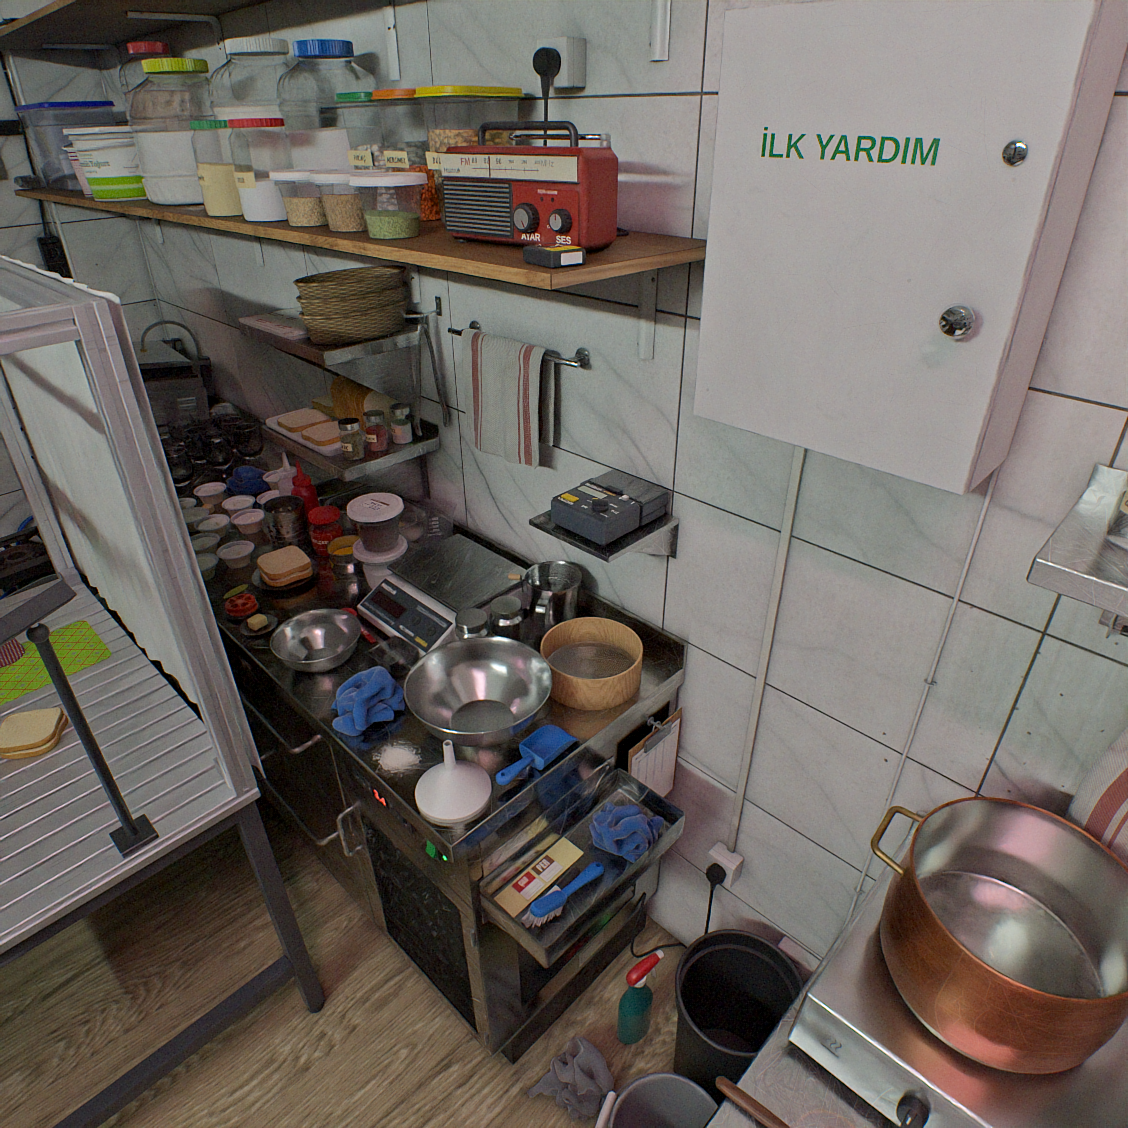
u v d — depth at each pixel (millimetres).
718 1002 1590
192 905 1908
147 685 1528
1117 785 817
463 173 961
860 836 1275
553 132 1170
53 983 1716
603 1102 1490
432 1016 1671
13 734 1357
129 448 949
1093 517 762
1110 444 796
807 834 1366
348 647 1375
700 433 1194
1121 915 807
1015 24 593
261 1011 1674
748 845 1499
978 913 911
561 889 1211
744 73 768
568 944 1133
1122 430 785
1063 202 667
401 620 1484
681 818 1287
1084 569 673
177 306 2625
